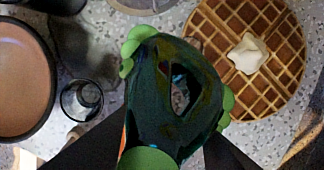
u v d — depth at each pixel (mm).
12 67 279
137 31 127
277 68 313
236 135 331
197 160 332
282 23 307
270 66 312
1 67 277
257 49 284
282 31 308
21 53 274
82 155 53
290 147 1273
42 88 275
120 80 313
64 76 308
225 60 305
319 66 329
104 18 303
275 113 332
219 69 308
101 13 303
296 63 314
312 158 1291
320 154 1292
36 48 264
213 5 299
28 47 269
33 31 239
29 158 1032
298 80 316
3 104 278
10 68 279
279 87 317
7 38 265
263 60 296
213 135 96
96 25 304
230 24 302
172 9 308
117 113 79
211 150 95
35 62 274
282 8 303
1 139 250
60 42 303
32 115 272
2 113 275
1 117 273
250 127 331
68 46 304
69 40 303
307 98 333
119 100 316
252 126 331
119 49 308
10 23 240
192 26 295
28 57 275
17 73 281
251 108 311
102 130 66
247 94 314
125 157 71
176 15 309
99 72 310
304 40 306
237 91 310
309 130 1268
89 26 303
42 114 255
